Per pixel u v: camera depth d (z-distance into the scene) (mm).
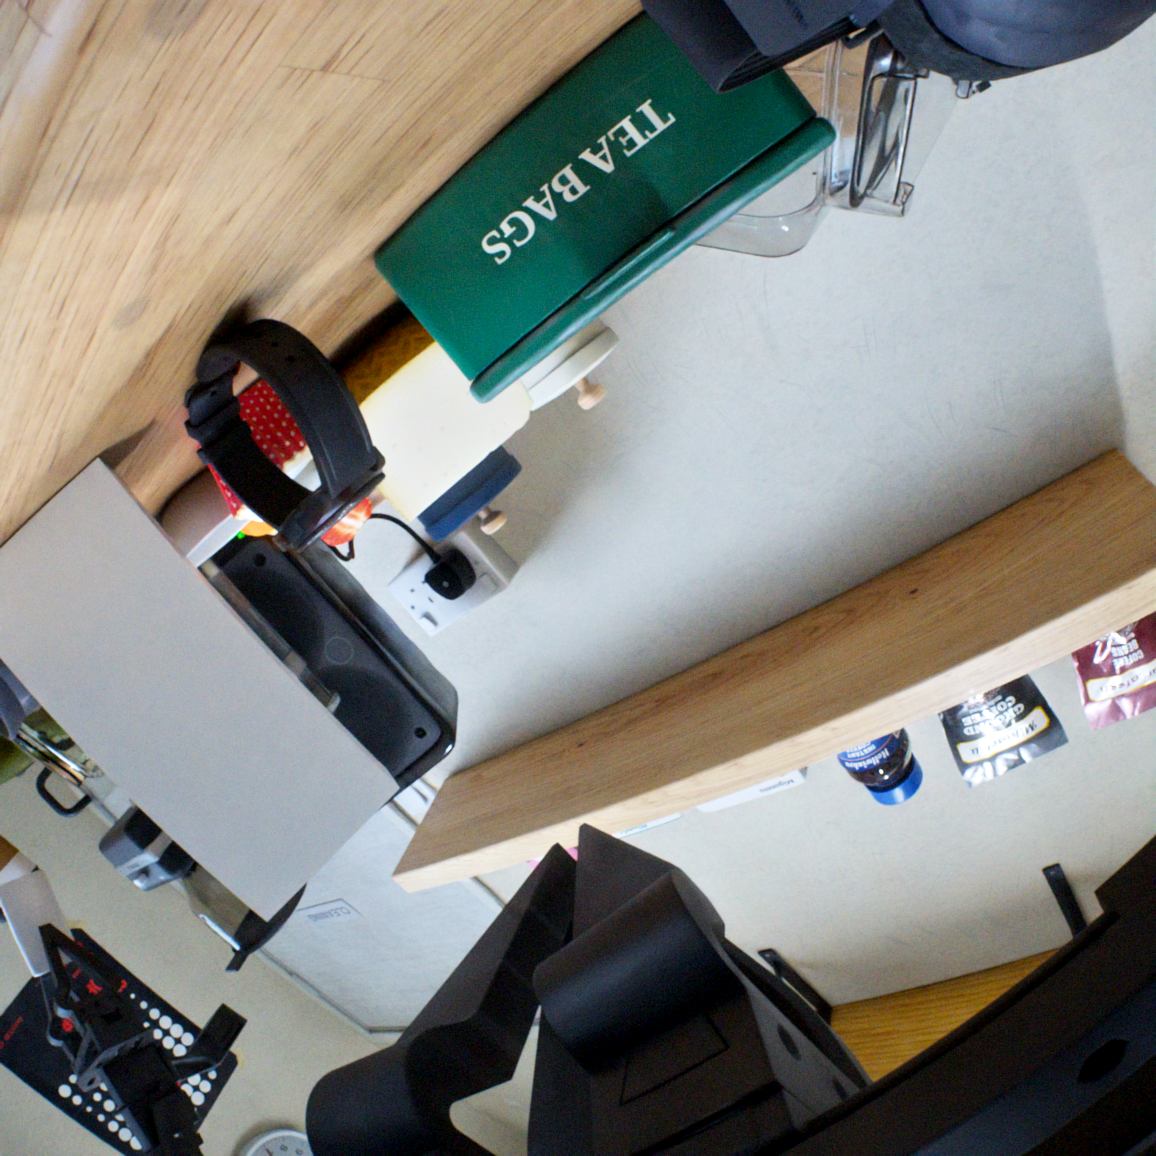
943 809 873
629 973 65
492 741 1016
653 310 656
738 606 798
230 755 216
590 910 96
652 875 92
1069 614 489
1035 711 652
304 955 1678
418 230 240
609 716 892
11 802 1474
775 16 102
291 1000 1818
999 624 538
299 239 185
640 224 225
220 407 244
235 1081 1562
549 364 502
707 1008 63
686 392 689
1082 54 87
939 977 1069
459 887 1258
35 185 81
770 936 1104
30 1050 1206
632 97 205
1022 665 522
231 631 218
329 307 269
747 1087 51
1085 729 755
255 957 1807
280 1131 1536
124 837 576
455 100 172
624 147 214
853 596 730
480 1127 2030
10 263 91
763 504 728
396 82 140
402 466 387
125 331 149
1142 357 542
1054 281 538
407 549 878
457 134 197
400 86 143
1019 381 592
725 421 694
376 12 108
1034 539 584
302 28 97
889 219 556
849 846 949
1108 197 484
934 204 538
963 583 613
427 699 697
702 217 219
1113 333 541
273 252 179
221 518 328
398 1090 69
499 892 1227
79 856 1558
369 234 226
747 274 616
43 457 166
